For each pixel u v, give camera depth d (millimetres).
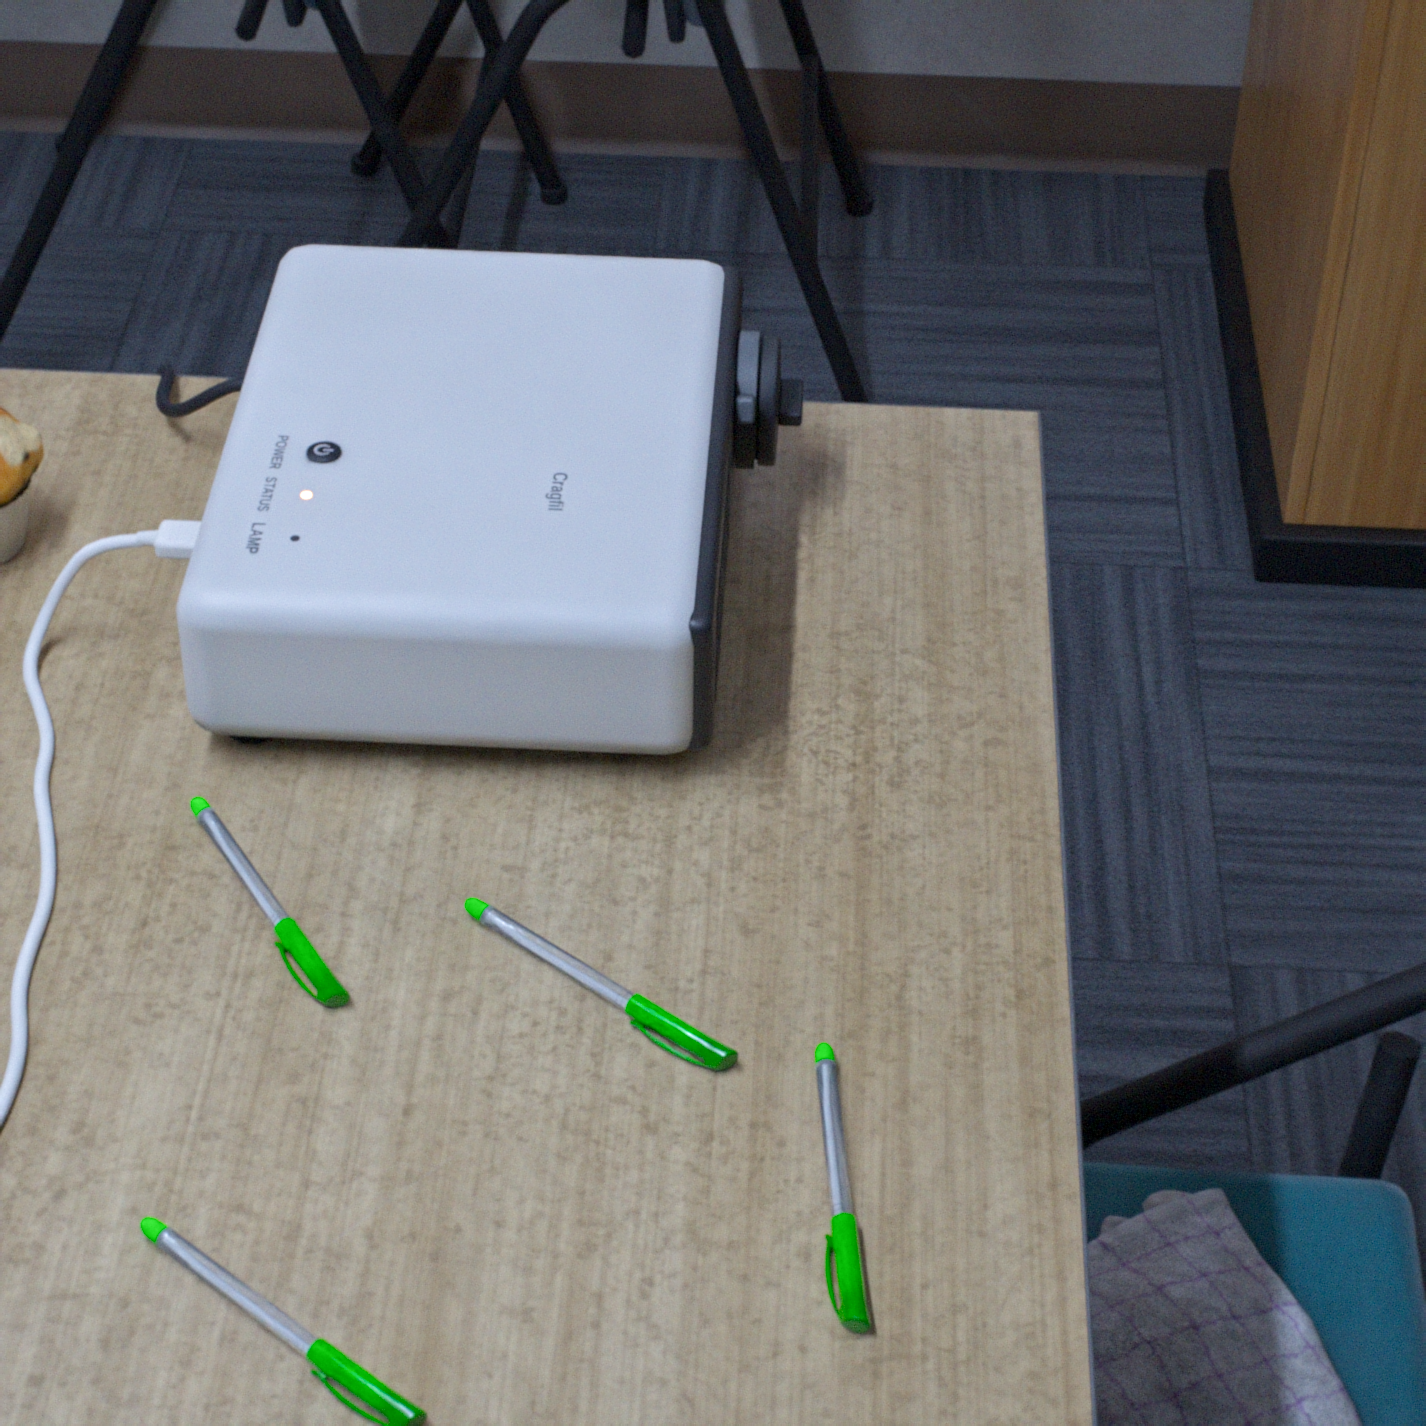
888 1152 1178
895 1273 1132
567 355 1435
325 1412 1080
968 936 1270
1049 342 2982
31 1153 1171
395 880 1291
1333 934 2348
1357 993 1510
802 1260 1136
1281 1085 2226
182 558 1372
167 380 1554
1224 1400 1398
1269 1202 1521
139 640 1414
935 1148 1180
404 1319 1112
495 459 1369
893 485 1517
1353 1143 1547
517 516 1336
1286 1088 2223
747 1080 1206
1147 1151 2174
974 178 3224
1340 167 2452
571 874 1296
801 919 1277
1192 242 3130
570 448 1376
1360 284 2516
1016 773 1350
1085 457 2833
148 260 3075
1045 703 1388
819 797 1336
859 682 1398
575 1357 1100
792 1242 1143
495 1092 1199
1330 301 2527
